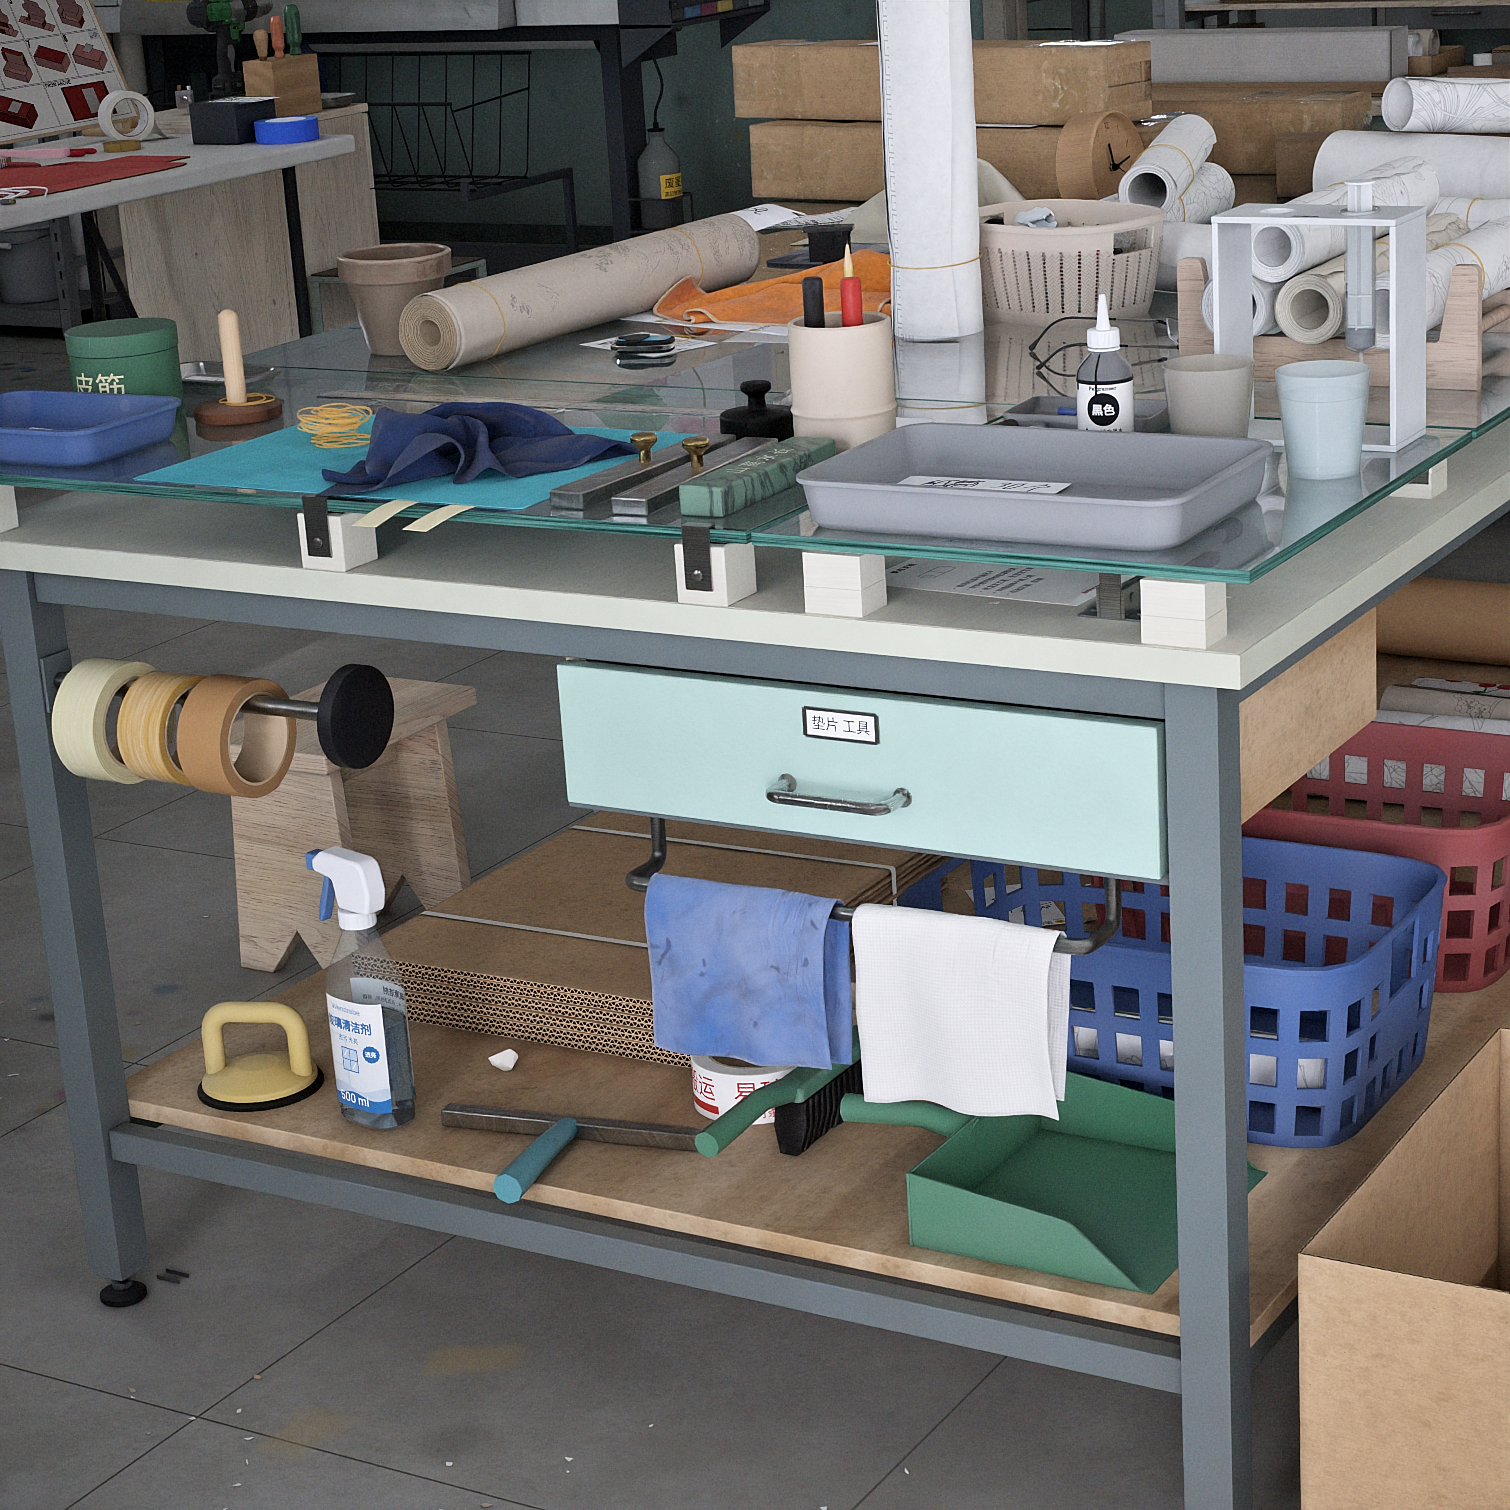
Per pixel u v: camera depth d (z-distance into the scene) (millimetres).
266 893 3786
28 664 2806
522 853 4185
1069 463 2421
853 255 3266
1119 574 2255
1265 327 2709
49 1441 2761
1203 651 2177
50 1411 2813
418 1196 2764
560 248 7737
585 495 2440
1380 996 2710
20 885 4189
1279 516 2280
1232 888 2275
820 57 4044
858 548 2293
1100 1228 2573
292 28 6168
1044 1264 2509
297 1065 2950
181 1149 2899
